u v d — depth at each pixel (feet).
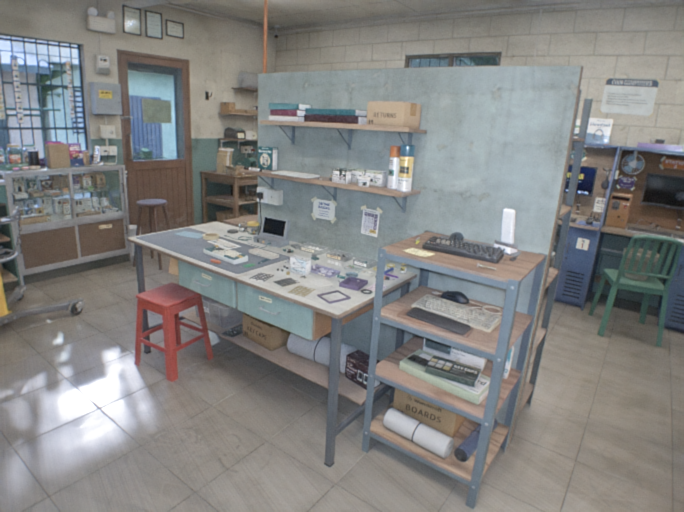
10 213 11.125
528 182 5.678
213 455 6.201
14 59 11.511
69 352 8.627
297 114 7.176
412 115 6.139
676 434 7.021
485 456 5.281
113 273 13.159
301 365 7.643
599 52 12.273
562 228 6.876
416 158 6.573
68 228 12.463
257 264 6.955
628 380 8.673
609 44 12.078
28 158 11.418
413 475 6.037
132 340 9.282
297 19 17.423
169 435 6.538
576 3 12.340
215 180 17.483
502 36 13.790
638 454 6.545
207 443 6.431
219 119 17.905
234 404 7.388
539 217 5.683
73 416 6.773
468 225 6.297
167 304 7.662
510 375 6.089
